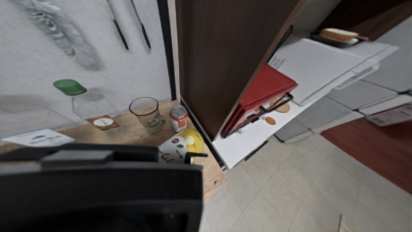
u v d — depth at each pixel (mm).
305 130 1280
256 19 153
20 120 322
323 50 569
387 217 1300
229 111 272
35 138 272
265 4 141
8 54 243
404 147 2027
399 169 1722
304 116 1230
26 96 292
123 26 274
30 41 240
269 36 147
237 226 959
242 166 1265
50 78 284
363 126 2209
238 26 177
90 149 67
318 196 1254
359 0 761
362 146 1871
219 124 338
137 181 56
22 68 260
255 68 176
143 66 359
